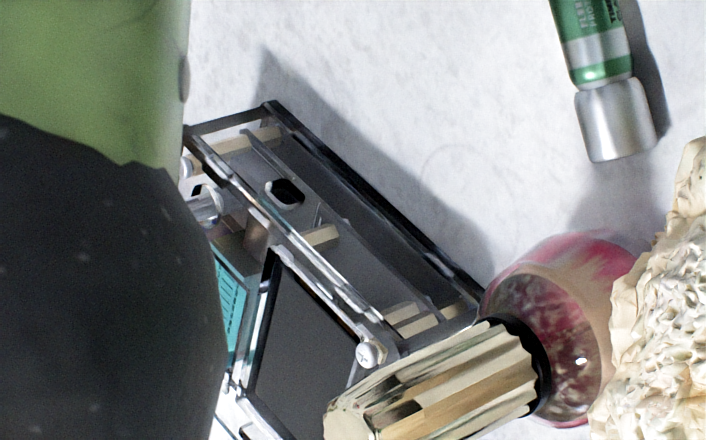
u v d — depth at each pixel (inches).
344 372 11.20
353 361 11.05
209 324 2.01
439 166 11.14
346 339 11.03
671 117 9.07
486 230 10.91
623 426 6.45
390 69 11.27
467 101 10.64
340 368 11.23
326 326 11.21
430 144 11.15
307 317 11.40
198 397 1.99
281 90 12.60
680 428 6.25
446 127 10.93
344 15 11.55
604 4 8.84
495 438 11.58
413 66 11.03
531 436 11.19
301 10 12.01
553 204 10.22
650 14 8.96
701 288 6.27
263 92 12.85
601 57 8.86
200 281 2.02
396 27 11.06
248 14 12.67
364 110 11.71
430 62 10.85
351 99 11.81
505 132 10.41
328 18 11.73
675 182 7.25
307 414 11.85
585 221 10.00
